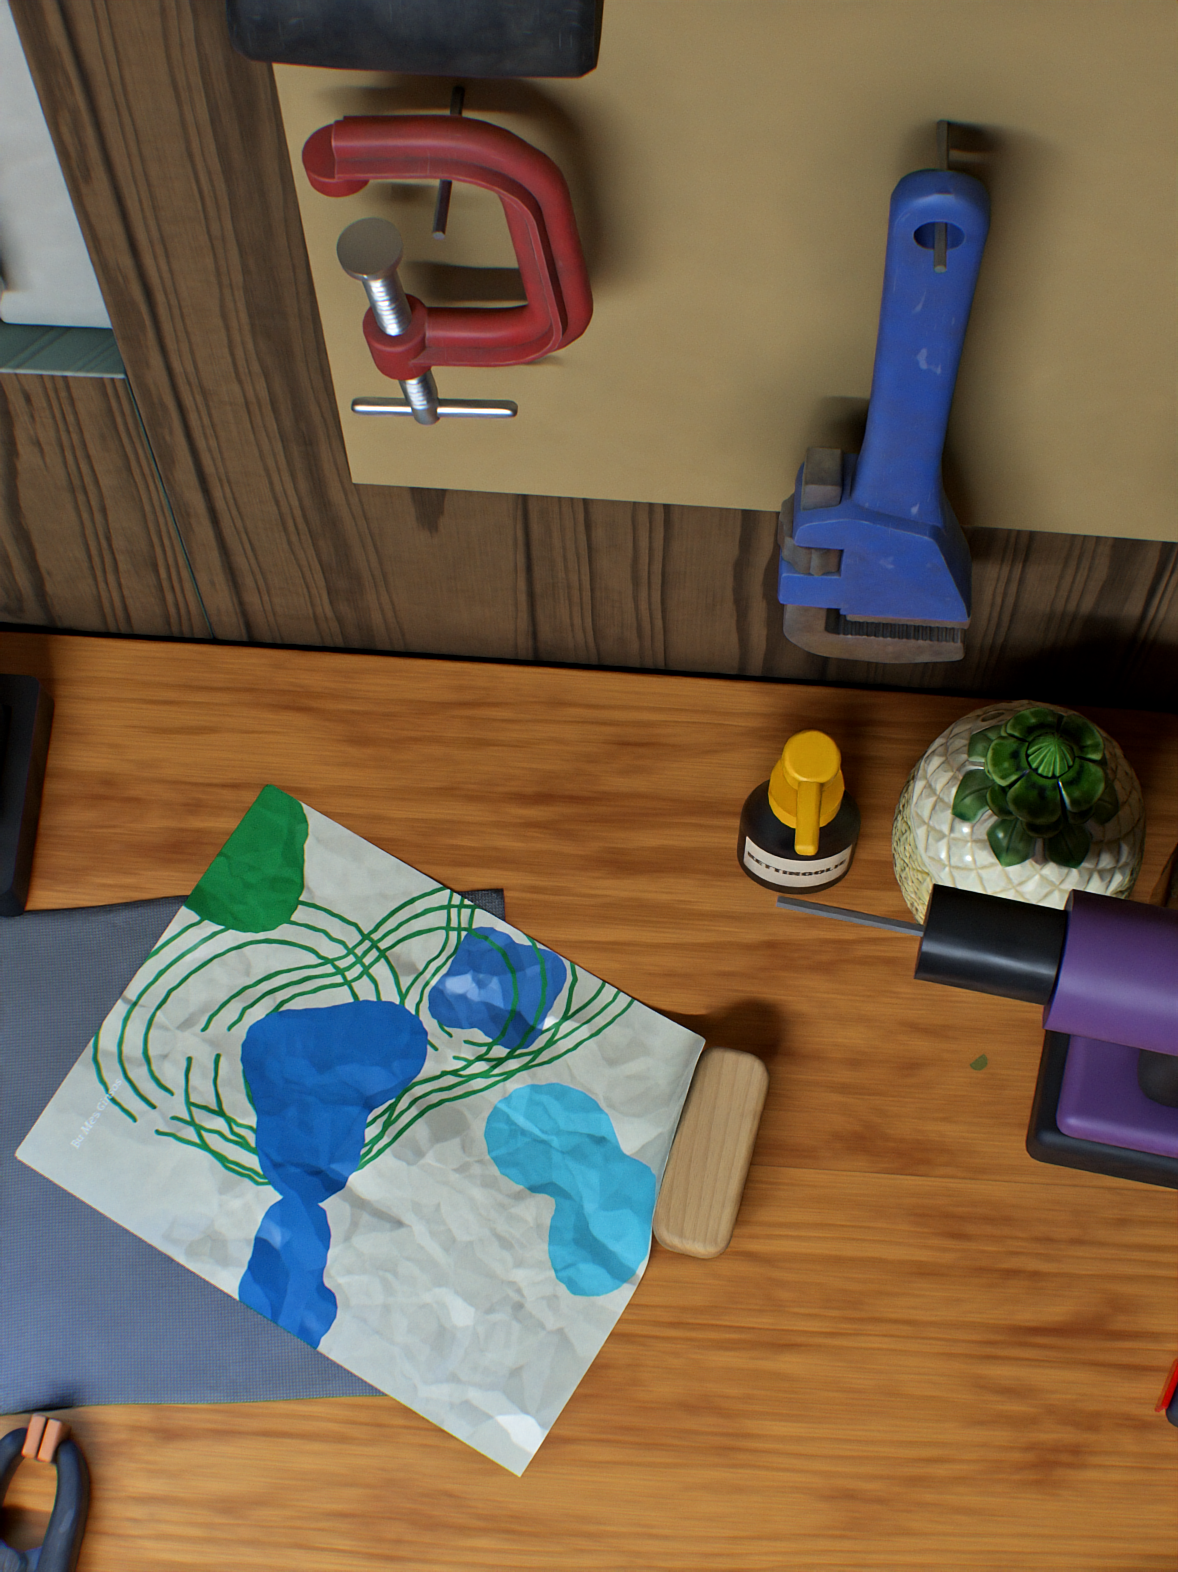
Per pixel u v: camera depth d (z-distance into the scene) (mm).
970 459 1133
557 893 1369
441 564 1310
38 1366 1293
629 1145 1329
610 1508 1279
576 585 1322
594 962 1359
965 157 925
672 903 1368
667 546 1275
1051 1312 1310
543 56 764
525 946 1359
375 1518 1275
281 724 1394
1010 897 1263
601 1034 1346
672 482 1172
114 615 1392
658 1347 1302
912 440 1017
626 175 951
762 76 889
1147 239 964
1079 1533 1278
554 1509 1278
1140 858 1299
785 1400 1295
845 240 981
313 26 758
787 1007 1353
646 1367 1299
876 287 1010
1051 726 1229
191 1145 1327
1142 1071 1252
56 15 908
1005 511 1175
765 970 1359
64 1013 1346
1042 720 1233
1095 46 858
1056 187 937
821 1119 1337
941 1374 1300
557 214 904
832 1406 1295
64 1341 1297
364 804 1381
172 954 1355
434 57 766
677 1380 1298
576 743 1393
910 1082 1343
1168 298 1000
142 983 1350
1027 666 1375
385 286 958
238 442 1203
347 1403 1292
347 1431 1288
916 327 945
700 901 1369
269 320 1099
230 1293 1304
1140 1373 1301
